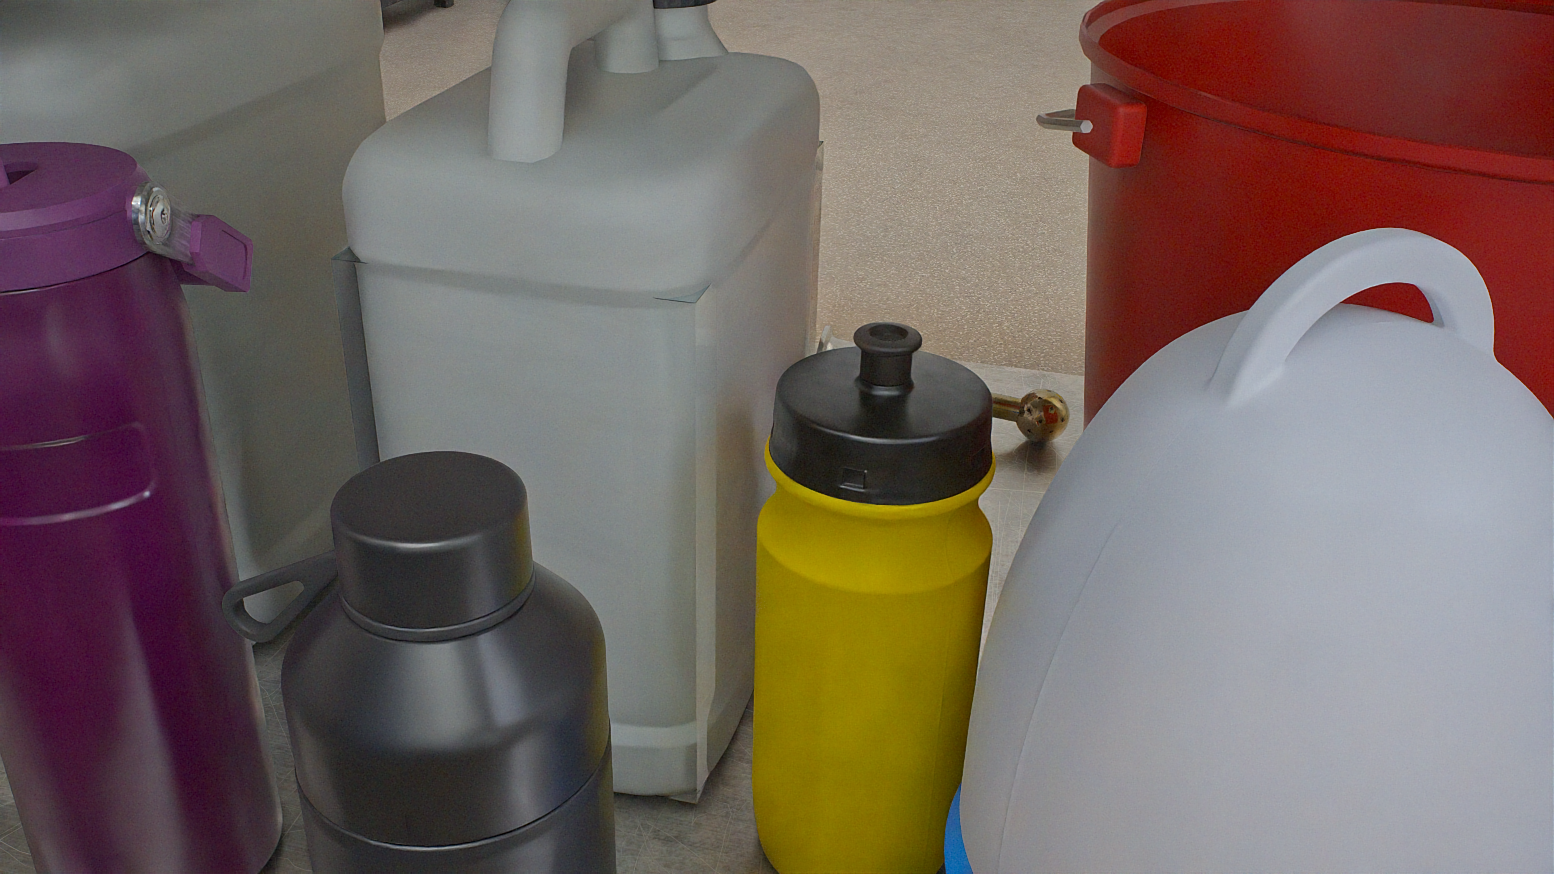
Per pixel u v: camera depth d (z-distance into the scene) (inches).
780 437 16.19
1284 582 11.15
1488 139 24.13
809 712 17.13
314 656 12.82
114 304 14.70
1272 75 24.32
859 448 15.37
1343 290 11.66
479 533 12.22
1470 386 11.60
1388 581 10.93
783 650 17.04
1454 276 12.06
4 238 13.79
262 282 22.02
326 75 22.71
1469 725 11.06
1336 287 11.62
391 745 12.24
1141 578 11.89
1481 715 11.06
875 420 15.59
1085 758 12.37
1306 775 11.24
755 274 18.89
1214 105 16.50
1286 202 16.42
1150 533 11.89
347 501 12.59
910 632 16.33
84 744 16.46
